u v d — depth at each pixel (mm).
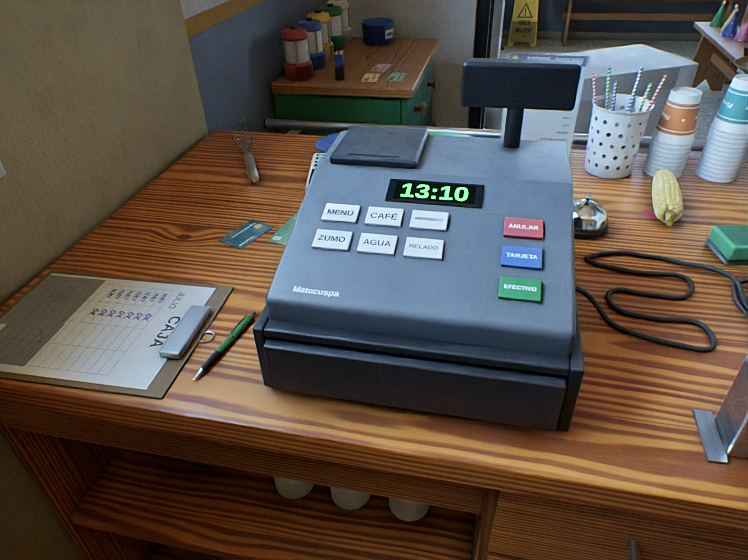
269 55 1733
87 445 1027
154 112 1187
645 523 610
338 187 712
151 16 1144
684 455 583
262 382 687
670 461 578
